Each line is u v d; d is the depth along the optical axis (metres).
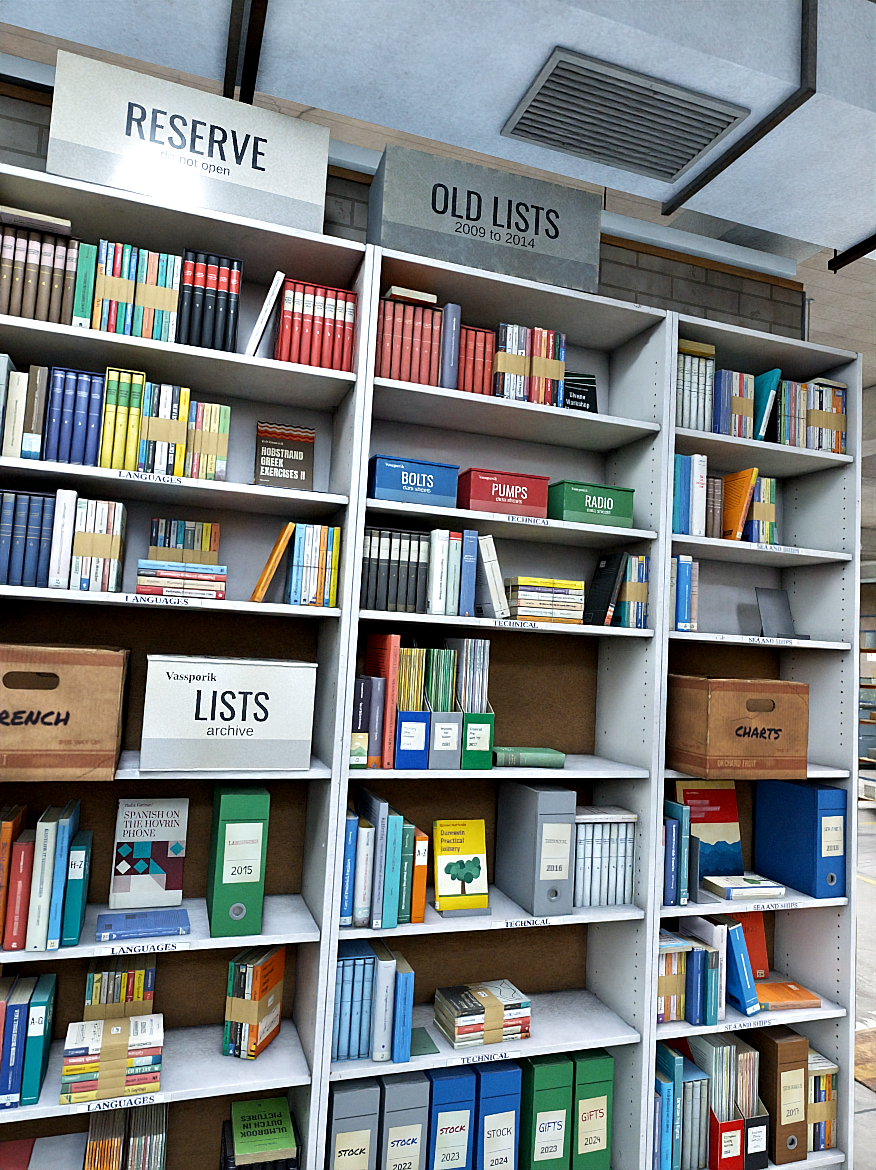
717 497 2.126
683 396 2.100
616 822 1.981
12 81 1.842
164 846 1.800
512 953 2.100
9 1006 1.489
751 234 2.510
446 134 1.963
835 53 1.777
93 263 1.612
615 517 1.992
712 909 1.993
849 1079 2.089
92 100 1.611
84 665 1.434
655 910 1.928
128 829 1.785
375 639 1.911
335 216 2.079
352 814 1.780
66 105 1.592
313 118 2.947
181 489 1.680
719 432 2.098
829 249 3.670
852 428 2.247
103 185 1.611
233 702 1.635
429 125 1.932
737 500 2.165
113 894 1.744
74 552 1.585
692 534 2.055
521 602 1.928
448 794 2.068
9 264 1.598
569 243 1.958
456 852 1.886
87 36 1.702
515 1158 1.793
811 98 1.769
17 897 1.500
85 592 1.563
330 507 1.804
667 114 1.832
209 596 1.644
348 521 1.737
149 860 1.783
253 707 1.649
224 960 1.863
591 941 2.152
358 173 2.101
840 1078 2.115
